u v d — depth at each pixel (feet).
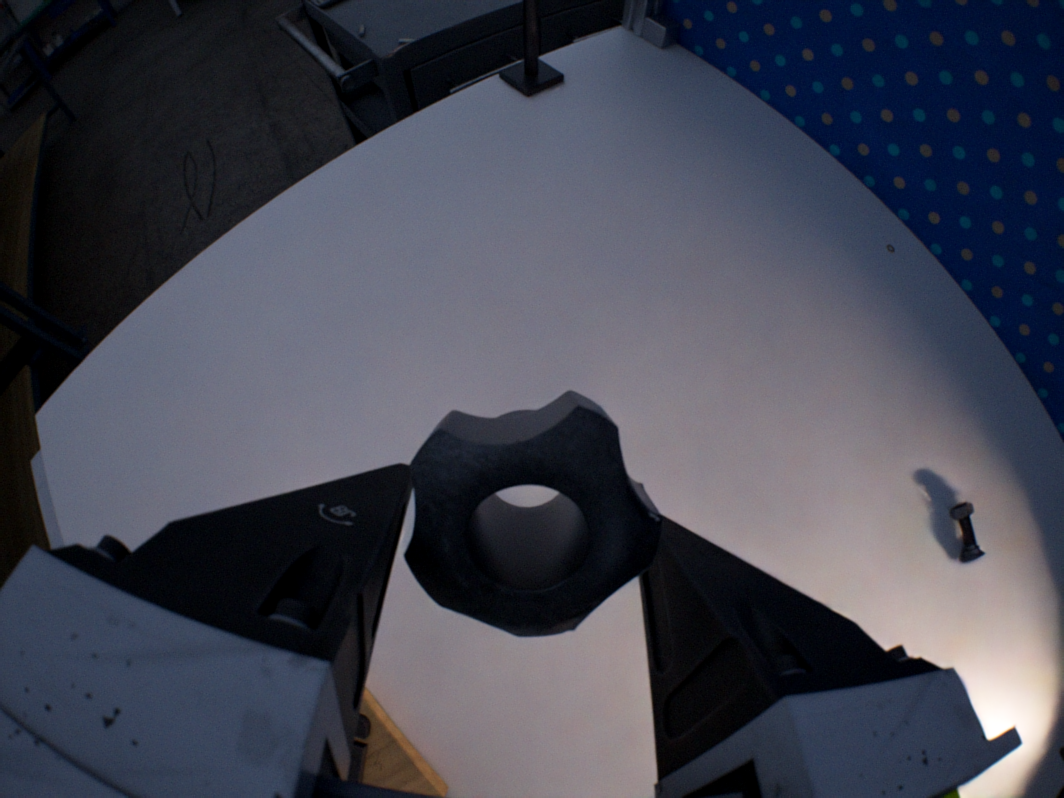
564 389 1.280
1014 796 0.731
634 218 1.463
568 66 1.739
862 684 0.168
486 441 0.262
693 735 0.204
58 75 7.514
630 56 1.774
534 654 1.067
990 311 1.330
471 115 1.632
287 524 0.215
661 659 0.269
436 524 0.261
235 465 1.213
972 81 0.882
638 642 1.072
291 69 5.887
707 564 0.283
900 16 0.941
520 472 0.256
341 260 1.422
